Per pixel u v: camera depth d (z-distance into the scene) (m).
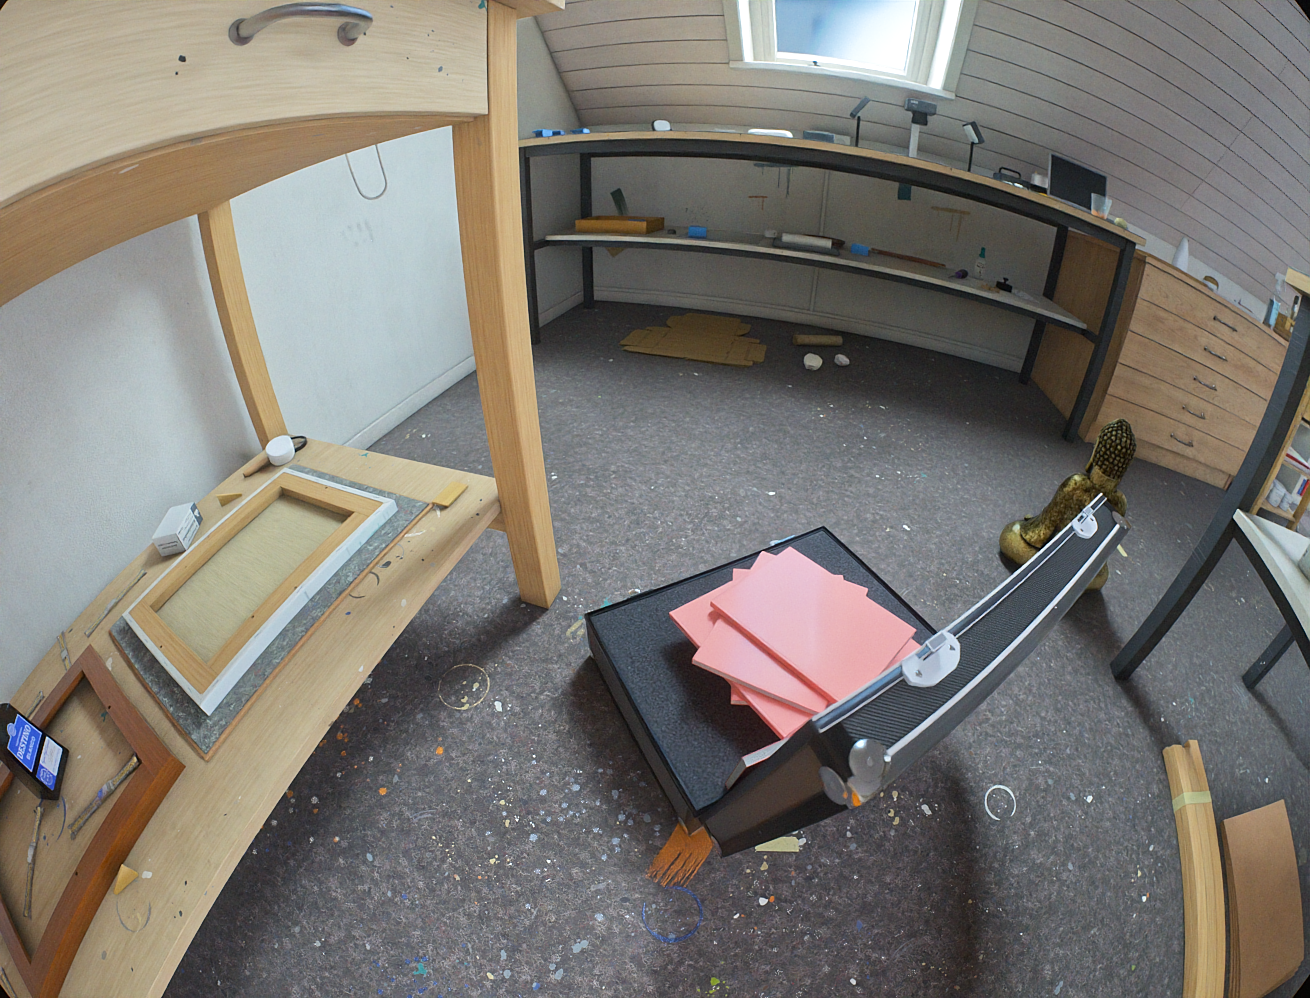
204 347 0.714
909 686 0.245
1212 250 1.099
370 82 0.256
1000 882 0.423
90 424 0.490
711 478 1.166
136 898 0.188
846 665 0.554
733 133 1.227
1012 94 1.106
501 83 0.396
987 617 0.280
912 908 0.425
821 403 1.515
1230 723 0.478
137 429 0.597
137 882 0.202
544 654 0.764
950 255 1.798
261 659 0.452
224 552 0.586
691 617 0.650
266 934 0.338
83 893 0.141
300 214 0.844
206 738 0.355
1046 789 0.517
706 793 0.495
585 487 1.130
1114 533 0.353
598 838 0.531
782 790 0.276
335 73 0.224
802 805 0.253
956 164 1.557
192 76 0.128
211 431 0.776
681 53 1.442
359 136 0.354
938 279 1.408
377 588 0.569
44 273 0.252
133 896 0.187
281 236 0.817
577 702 0.696
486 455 1.237
